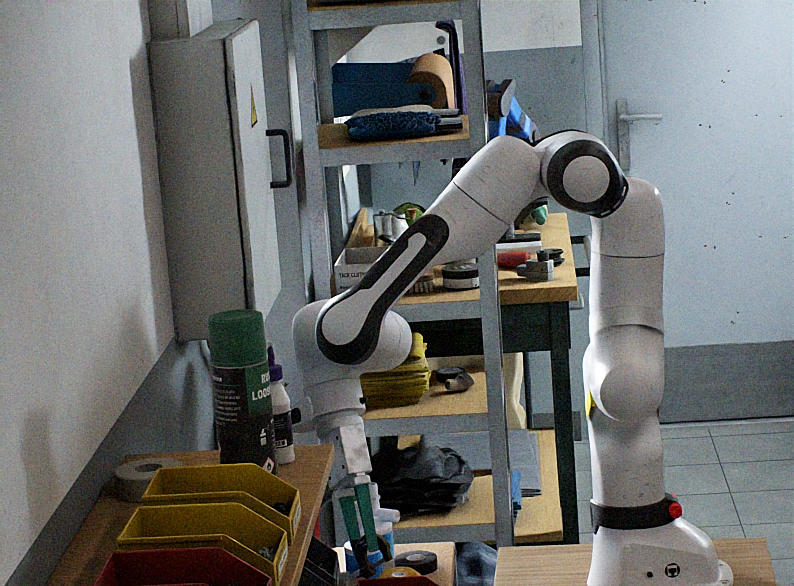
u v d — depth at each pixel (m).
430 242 3.001
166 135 2.835
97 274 2.410
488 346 4.587
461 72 6.387
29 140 2.120
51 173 2.209
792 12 6.594
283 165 4.450
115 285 2.510
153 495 2.118
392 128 4.539
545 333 5.109
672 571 3.155
